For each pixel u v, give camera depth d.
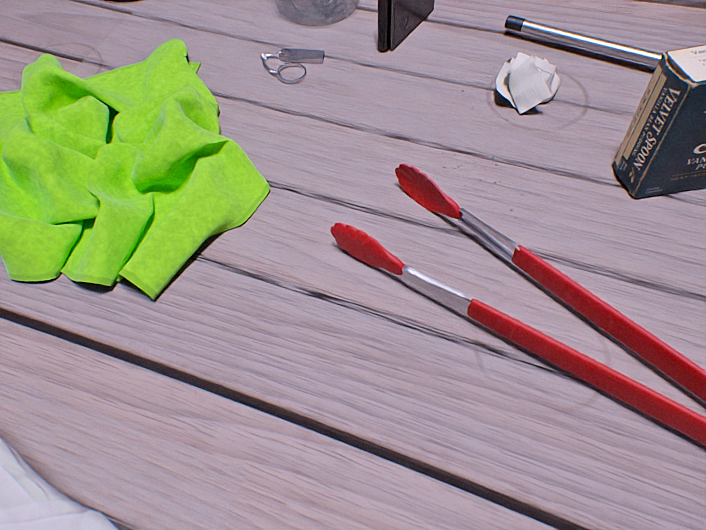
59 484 0.309
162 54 0.502
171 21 0.563
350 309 0.362
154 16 0.567
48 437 0.324
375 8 0.560
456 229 0.398
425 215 0.405
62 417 0.330
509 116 0.461
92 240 0.371
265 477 0.305
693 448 0.307
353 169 0.434
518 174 0.424
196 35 0.544
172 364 0.346
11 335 0.363
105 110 0.454
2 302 0.377
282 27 0.547
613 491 0.296
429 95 0.480
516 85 0.456
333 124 0.466
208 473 0.308
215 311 0.366
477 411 0.321
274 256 0.389
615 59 0.496
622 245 0.383
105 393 0.337
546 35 0.502
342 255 0.387
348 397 0.328
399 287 0.370
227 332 0.356
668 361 0.316
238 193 0.412
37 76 0.460
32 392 0.340
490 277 0.372
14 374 0.347
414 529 0.288
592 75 0.485
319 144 0.452
